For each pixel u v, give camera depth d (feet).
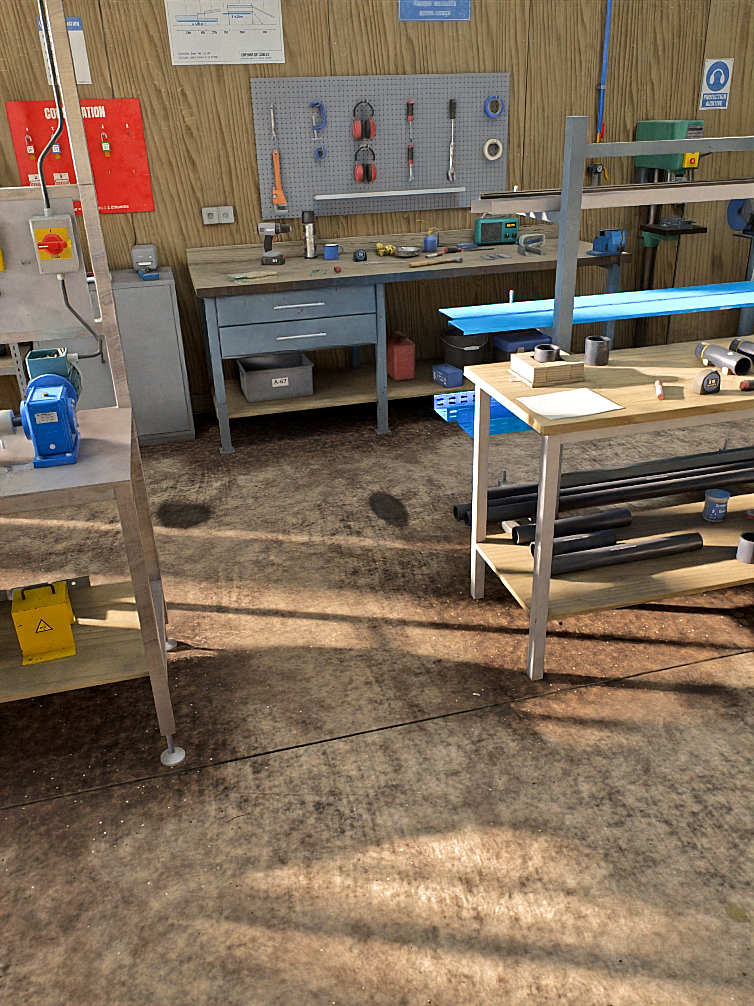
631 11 15.346
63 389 6.669
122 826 6.813
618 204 8.814
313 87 14.385
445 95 15.024
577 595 8.392
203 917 6.012
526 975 5.533
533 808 6.854
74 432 6.664
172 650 9.060
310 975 5.580
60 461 6.516
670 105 16.302
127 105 13.787
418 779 7.192
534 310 9.710
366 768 7.332
